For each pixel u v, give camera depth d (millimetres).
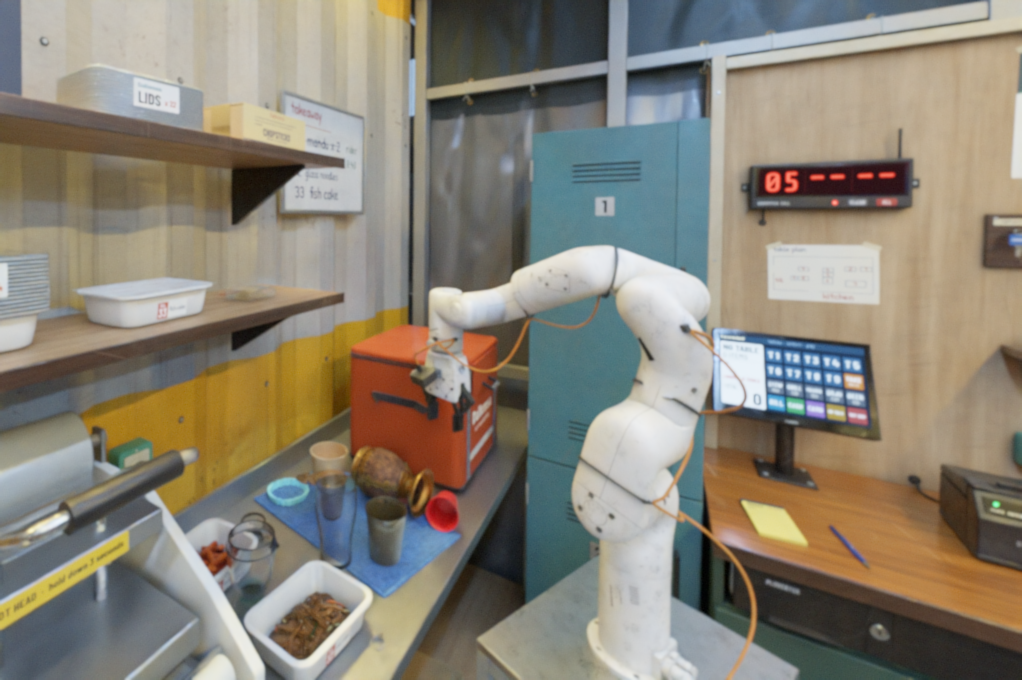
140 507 662
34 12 792
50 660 531
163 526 663
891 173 1202
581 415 1246
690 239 1113
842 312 1279
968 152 1154
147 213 993
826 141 1291
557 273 829
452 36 1961
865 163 1227
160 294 750
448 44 1968
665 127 1136
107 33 935
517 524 1852
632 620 731
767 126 1357
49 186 816
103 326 746
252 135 929
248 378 1237
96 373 928
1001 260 1122
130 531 620
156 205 1001
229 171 1202
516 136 1830
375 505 1006
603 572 771
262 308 899
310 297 1025
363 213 1636
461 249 1957
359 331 1692
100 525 611
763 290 1367
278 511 1128
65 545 585
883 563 943
